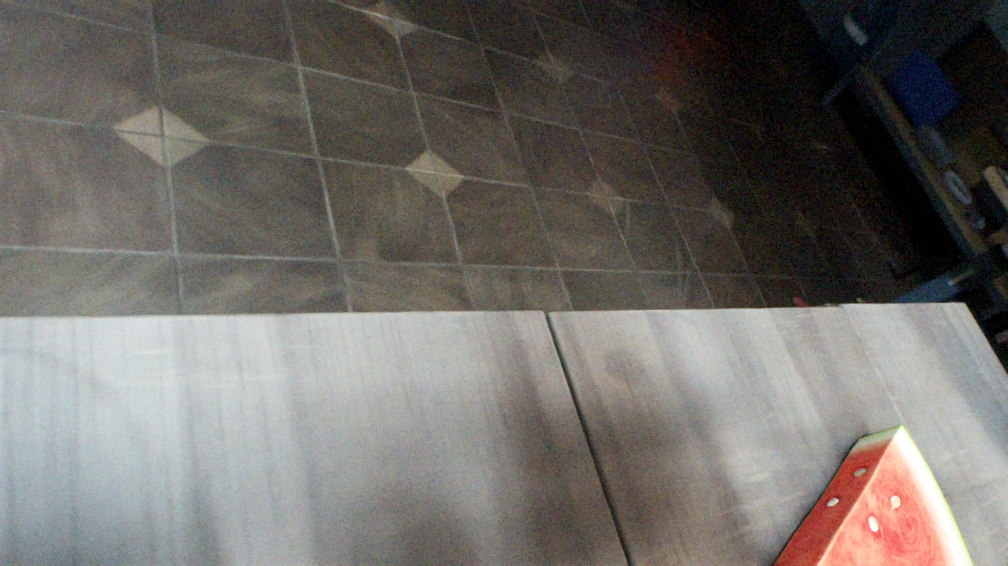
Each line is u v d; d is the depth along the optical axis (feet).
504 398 0.502
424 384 0.467
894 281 7.422
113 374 0.357
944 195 7.537
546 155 4.724
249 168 3.240
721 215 5.805
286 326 0.428
